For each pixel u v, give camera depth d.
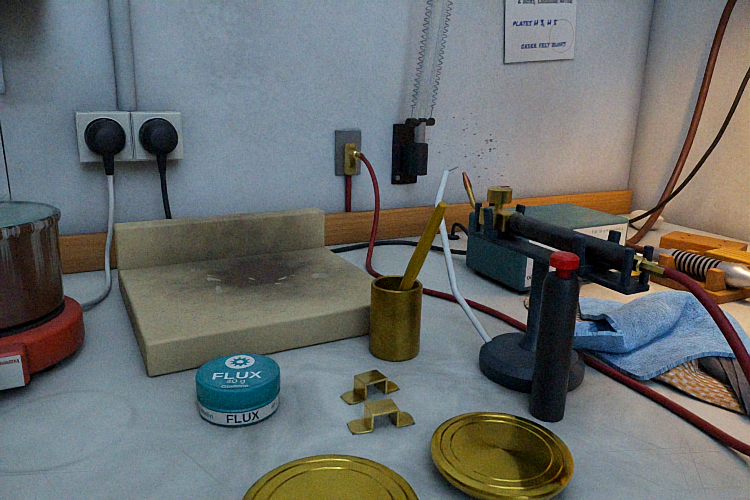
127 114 0.653
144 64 0.686
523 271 0.638
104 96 0.675
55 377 0.447
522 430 0.364
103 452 0.359
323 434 0.383
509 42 0.912
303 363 0.480
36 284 0.439
